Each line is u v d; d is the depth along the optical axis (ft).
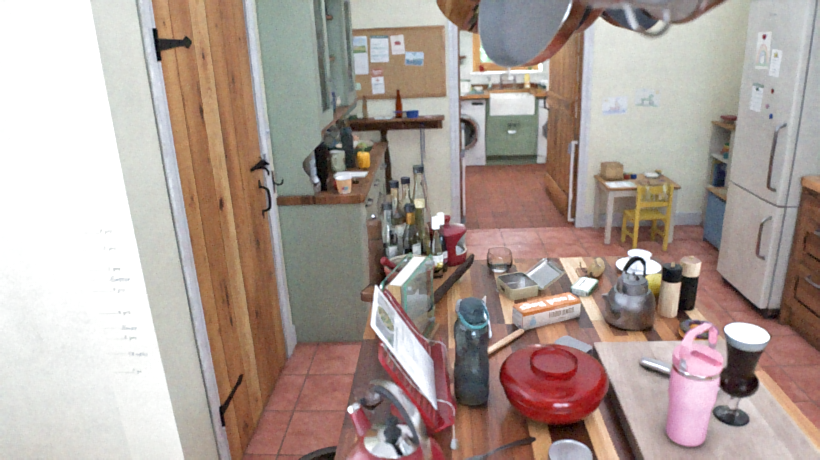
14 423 6.327
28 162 5.282
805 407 8.626
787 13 9.821
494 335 5.378
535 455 3.848
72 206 5.408
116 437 6.304
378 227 5.754
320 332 11.194
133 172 5.476
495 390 4.567
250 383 8.666
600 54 15.256
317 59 9.800
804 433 3.868
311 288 10.890
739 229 11.843
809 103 9.813
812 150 10.079
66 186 5.344
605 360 4.627
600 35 15.097
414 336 4.441
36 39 4.902
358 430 3.587
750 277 11.436
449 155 16.361
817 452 3.486
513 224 17.339
